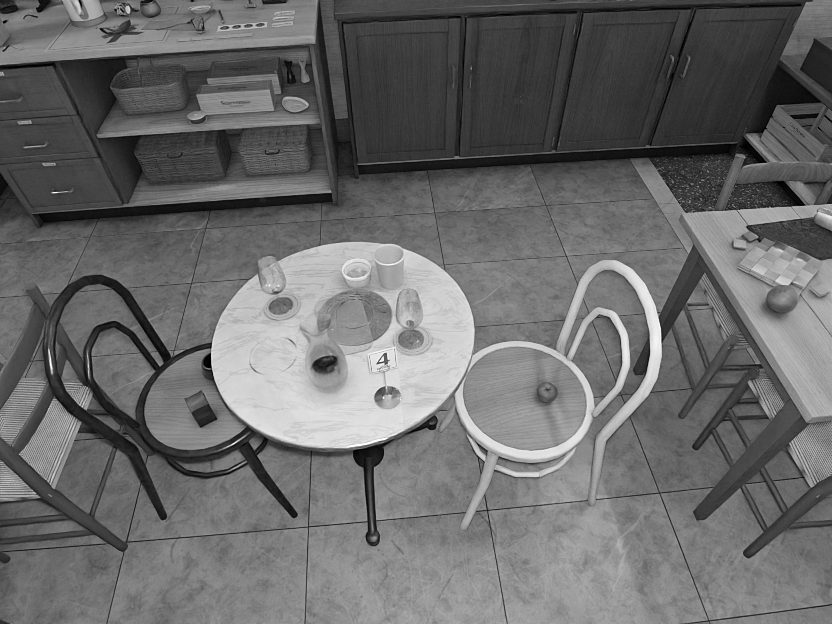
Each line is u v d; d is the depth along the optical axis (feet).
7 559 5.632
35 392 5.280
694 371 7.161
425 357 4.272
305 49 9.512
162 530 5.873
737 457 6.340
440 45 8.382
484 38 8.359
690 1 8.141
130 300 5.075
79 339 7.669
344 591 5.450
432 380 4.125
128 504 6.068
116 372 7.279
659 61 8.870
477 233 9.061
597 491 6.101
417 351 4.296
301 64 9.005
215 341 4.442
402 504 6.037
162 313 7.977
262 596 5.425
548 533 5.803
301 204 9.649
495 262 8.591
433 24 8.122
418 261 5.009
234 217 9.437
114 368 7.323
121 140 9.050
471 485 6.172
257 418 3.946
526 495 6.086
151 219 9.438
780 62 9.274
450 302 4.656
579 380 5.291
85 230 9.270
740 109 9.663
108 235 9.174
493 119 9.409
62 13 8.098
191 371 5.416
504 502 6.037
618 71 8.943
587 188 9.849
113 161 8.726
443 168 10.281
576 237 8.963
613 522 5.868
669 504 5.985
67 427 5.009
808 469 4.649
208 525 5.906
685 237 8.931
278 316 4.586
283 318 4.569
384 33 8.158
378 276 4.893
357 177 10.107
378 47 8.322
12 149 8.167
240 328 4.528
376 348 4.346
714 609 5.276
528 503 6.025
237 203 9.515
